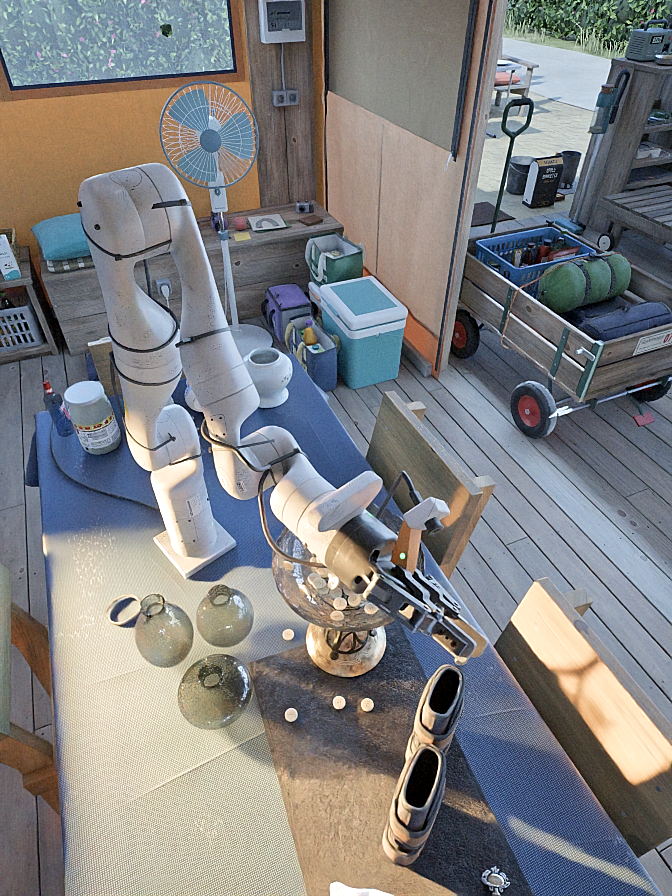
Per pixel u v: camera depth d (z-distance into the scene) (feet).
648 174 13.516
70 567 3.688
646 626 6.146
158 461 3.016
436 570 3.665
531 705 3.032
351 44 8.950
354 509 1.903
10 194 9.517
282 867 2.517
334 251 10.114
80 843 2.575
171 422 3.039
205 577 3.639
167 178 1.967
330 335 9.382
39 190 9.662
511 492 7.602
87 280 9.297
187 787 2.751
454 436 8.437
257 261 10.284
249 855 2.550
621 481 7.752
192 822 2.644
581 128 21.312
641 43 11.881
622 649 5.951
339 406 8.965
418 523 1.830
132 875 2.495
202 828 2.626
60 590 3.557
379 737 2.907
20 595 6.437
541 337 7.762
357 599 2.775
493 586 6.520
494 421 8.690
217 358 2.094
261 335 10.355
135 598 3.520
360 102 9.196
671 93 13.283
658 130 12.464
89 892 2.445
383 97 8.506
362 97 9.089
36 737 3.734
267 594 3.546
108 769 2.808
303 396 5.029
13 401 9.067
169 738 2.917
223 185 8.285
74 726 2.953
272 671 3.165
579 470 7.908
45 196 9.750
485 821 2.634
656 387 8.603
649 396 8.770
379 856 2.535
